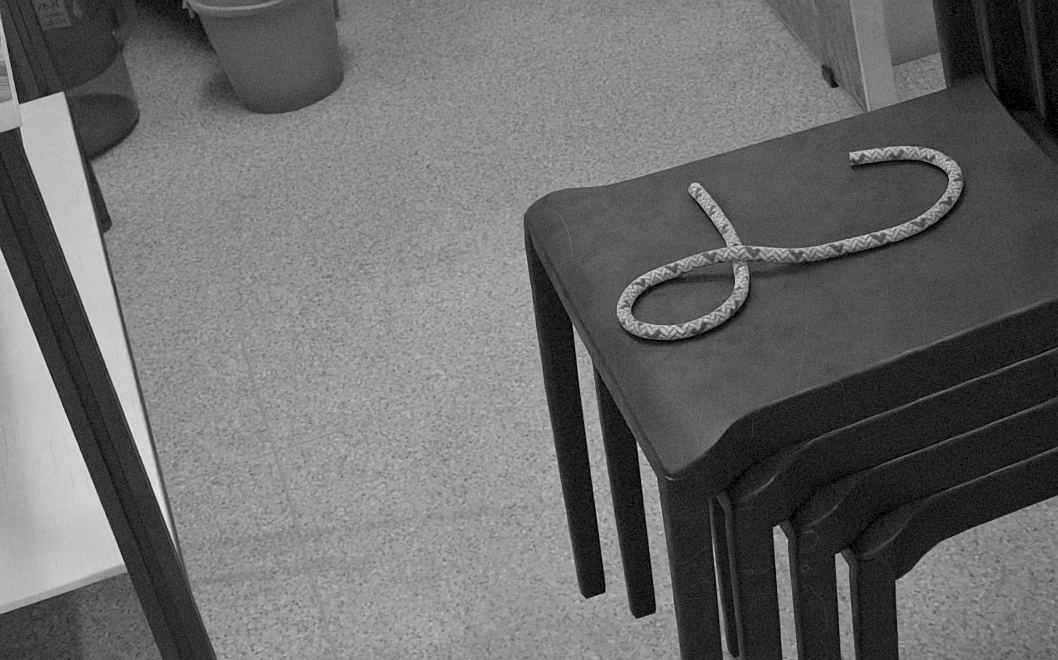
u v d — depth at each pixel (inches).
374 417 121.46
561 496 112.69
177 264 138.74
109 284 119.01
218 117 153.30
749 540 75.40
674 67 145.61
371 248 135.49
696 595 75.91
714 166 87.53
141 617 111.95
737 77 142.86
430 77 151.53
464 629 106.22
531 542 110.31
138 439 106.93
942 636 99.27
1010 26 88.83
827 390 75.08
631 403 77.13
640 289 81.37
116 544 100.68
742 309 79.67
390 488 116.14
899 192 83.55
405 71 152.99
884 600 77.85
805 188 85.11
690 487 73.96
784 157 87.04
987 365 76.51
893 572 77.49
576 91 145.77
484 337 125.39
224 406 125.28
